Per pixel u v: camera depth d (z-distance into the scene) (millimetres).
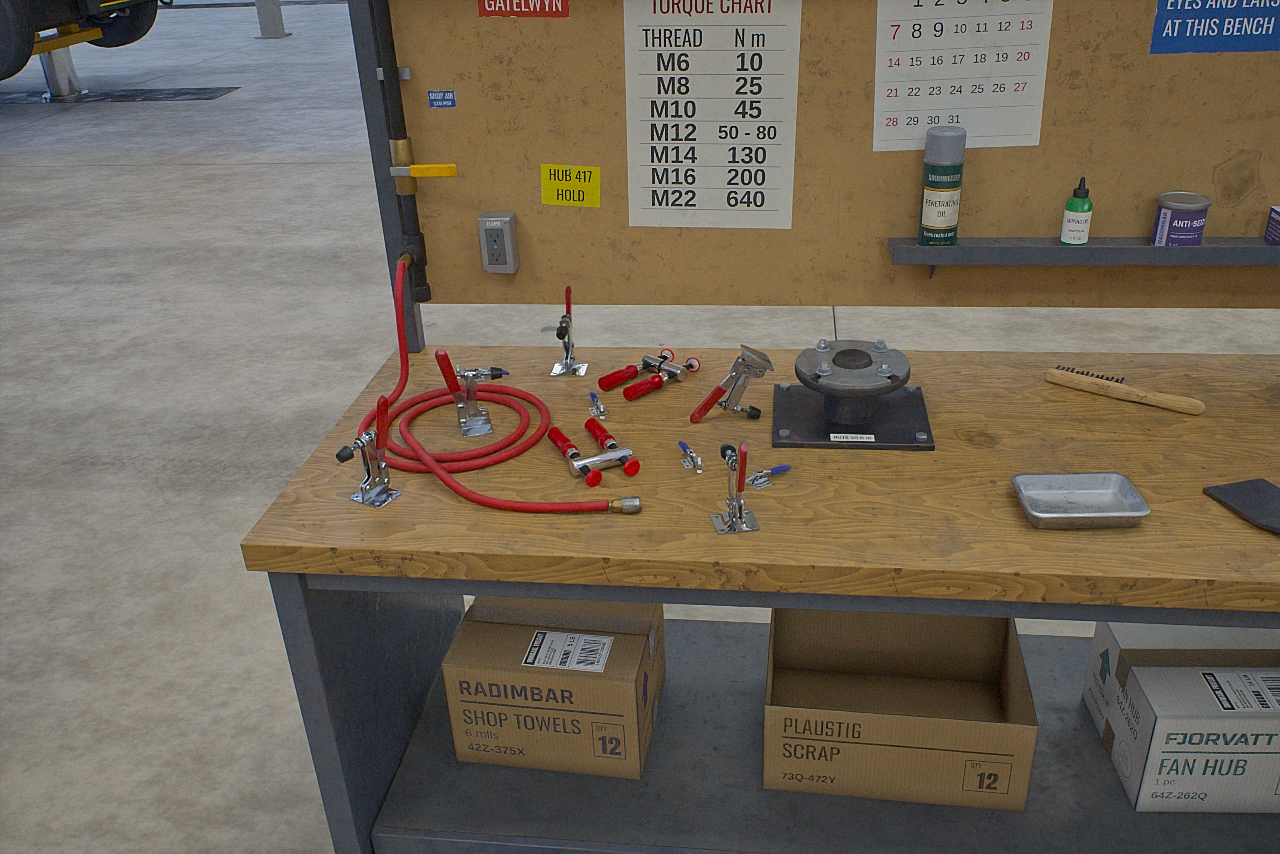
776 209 1983
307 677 1729
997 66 1823
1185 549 1481
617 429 1864
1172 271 1947
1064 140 1866
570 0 1860
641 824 1927
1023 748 1848
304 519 1646
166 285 5280
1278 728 1801
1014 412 1858
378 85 1954
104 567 3115
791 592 1513
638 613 2078
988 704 2153
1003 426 1815
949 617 2150
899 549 1509
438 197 2054
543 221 2050
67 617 2909
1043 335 4299
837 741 1906
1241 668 1899
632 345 4383
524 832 1922
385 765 2019
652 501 1650
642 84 1909
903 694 2189
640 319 4629
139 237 6019
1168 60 1787
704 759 2060
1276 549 1472
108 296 5174
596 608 2097
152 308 5002
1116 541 1504
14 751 2464
